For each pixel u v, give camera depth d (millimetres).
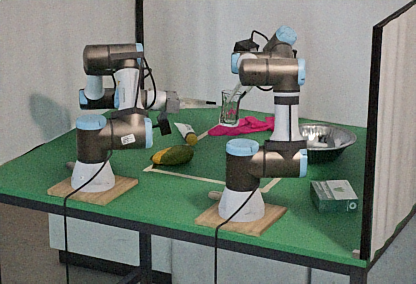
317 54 3817
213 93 4049
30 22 3476
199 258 4434
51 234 4777
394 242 4042
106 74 3301
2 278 4744
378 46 2622
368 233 2786
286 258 2926
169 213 3095
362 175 3384
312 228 3003
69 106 3754
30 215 5392
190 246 4435
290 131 2955
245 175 2977
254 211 3014
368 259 2824
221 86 4024
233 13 3917
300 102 3907
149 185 3294
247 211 3006
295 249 2894
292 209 3127
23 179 3335
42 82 3582
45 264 4876
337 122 3861
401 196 3021
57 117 3700
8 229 5232
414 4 2848
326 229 2997
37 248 5033
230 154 2972
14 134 3488
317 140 3591
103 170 3205
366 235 2789
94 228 4666
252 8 3874
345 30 3744
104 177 3205
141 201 3176
